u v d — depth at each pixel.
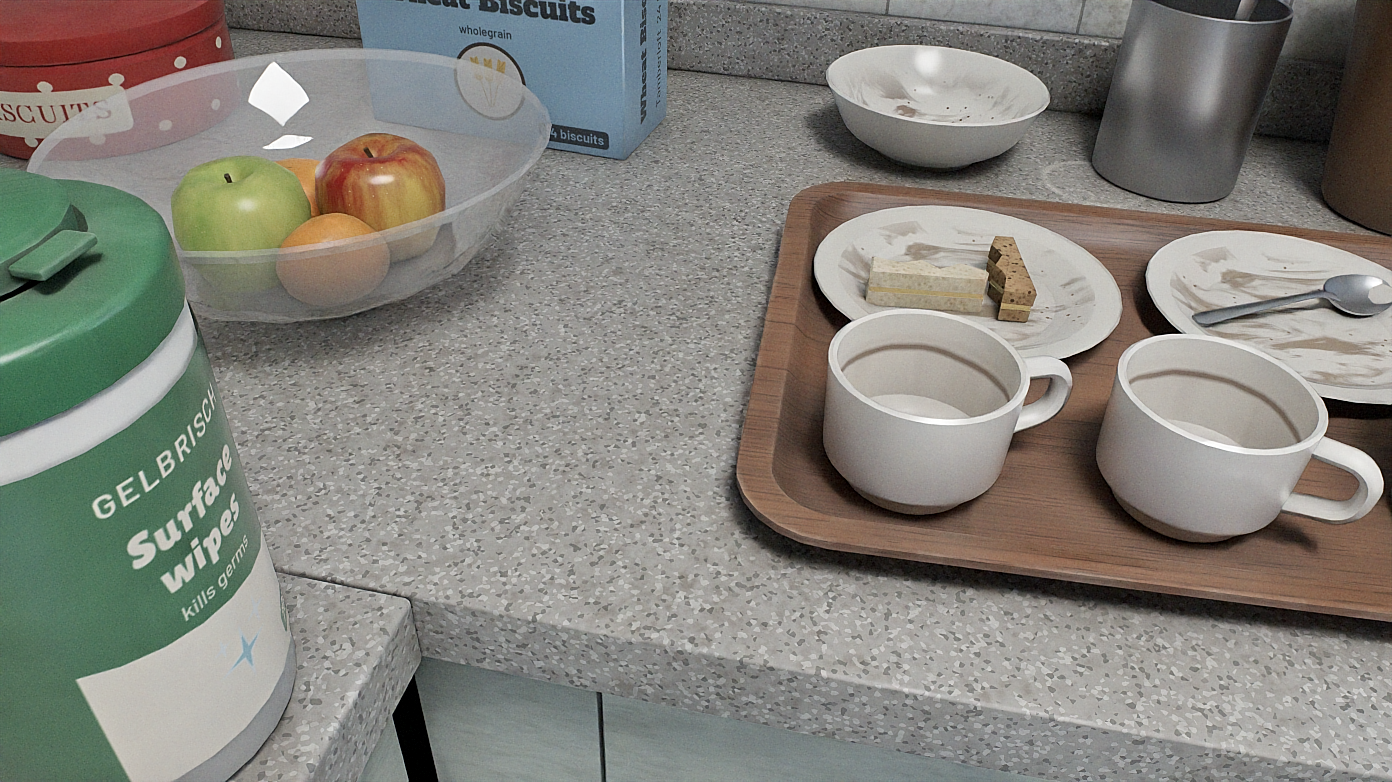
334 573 0.413
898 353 0.472
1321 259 0.606
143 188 0.682
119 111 0.704
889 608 0.406
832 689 0.383
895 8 0.827
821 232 0.635
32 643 0.265
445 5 0.707
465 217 0.659
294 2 0.921
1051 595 0.414
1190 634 0.399
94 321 0.241
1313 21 0.764
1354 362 0.538
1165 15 0.649
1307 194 0.724
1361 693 0.377
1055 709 0.369
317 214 0.596
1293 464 0.395
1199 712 0.369
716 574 0.418
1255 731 0.363
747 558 0.426
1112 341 0.556
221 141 0.745
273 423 0.488
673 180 0.710
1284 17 0.666
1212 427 0.469
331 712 0.360
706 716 0.452
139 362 0.256
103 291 0.247
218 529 0.300
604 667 0.405
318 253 0.517
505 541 0.430
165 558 0.280
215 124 0.765
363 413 0.496
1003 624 0.401
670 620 0.398
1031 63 0.816
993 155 0.707
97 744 0.292
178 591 0.288
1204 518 0.411
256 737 0.340
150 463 0.267
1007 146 0.706
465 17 0.707
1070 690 0.376
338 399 0.504
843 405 0.420
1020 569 0.396
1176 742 0.361
